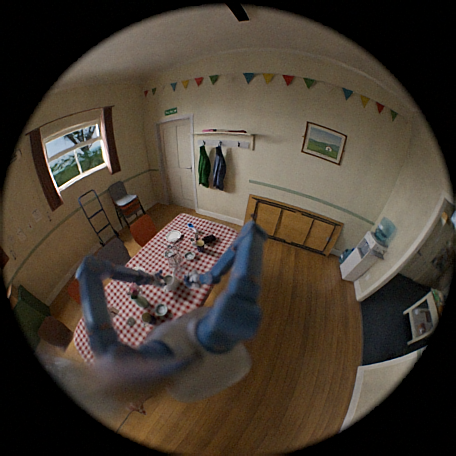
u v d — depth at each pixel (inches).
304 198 72.70
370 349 26.00
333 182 58.25
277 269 75.27
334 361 30.17
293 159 61.75
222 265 23.26
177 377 3.91
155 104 62.27
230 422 14.81
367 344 29.37
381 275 39.71
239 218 103.15
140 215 112.08
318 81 26.73
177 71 41.47
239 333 9.54
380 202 46.43
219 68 37.72
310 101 36.93
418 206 17.46
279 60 25.73
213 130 63.48
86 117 30.87
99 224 73.90
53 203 31.68
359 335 35.82
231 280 13.72
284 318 52.61
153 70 36.10
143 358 7.76
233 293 11.92
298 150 57.38
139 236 58.75
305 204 74.66
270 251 86.24
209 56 31.61
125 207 76.02
